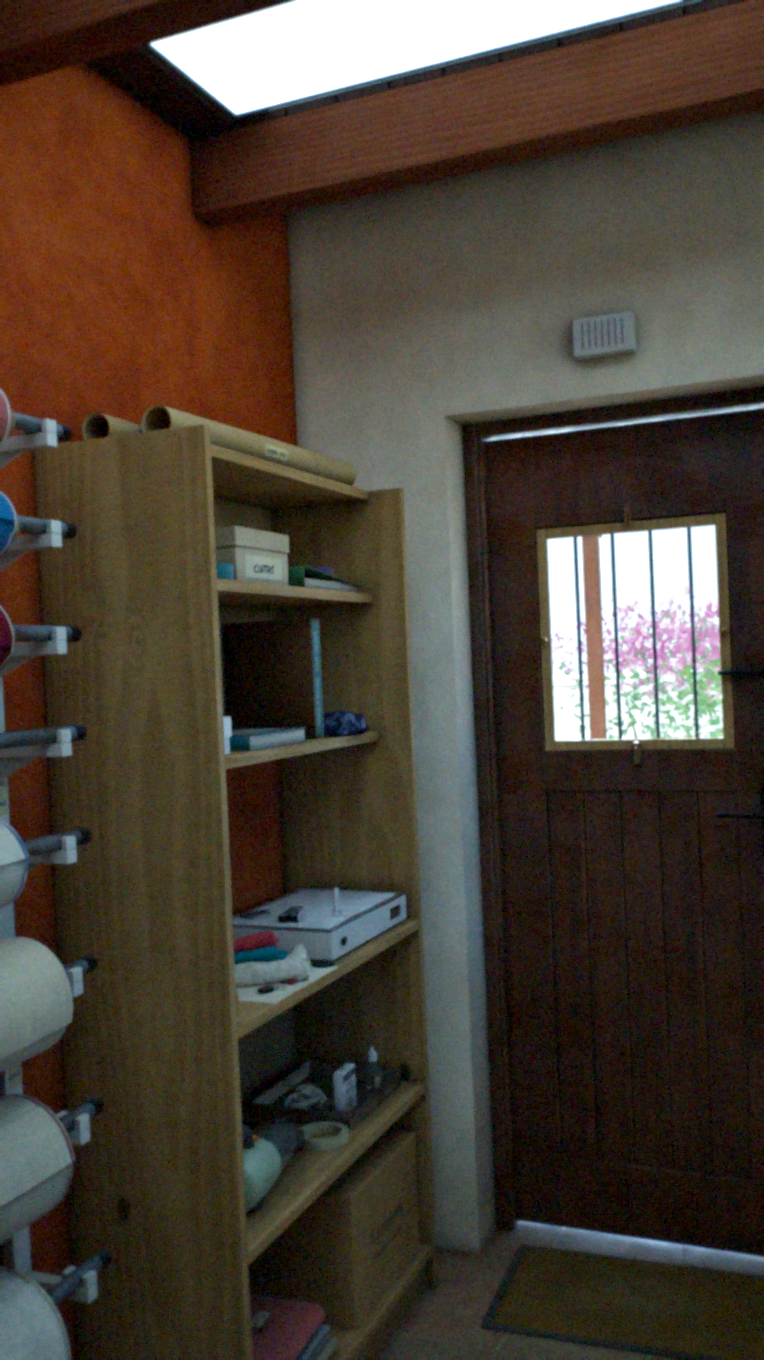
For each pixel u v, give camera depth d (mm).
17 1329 1637
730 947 2810
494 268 2801
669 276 2643
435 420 2871
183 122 2503
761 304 2569
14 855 1686
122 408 2321
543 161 2747
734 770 2787
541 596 2956
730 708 2785
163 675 1978
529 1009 3001
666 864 2863
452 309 2845
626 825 2898
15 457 1893
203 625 1944
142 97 2387
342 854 2806
